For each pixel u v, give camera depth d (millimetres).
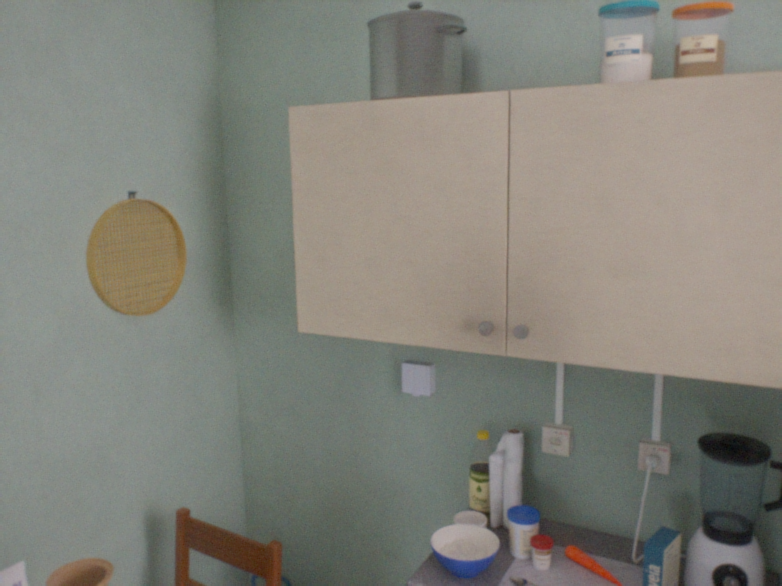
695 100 1313
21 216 1681
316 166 1751
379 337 1745
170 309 2130
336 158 1719
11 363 1685
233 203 2305
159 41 2019
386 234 1686
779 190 1271
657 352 1424
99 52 1843
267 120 2182
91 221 1857
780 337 1310
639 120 1367
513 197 1517
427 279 1652
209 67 2205
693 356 1391
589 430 1843
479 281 1589
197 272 2221
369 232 1708
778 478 1639
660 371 1427
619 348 1460
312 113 1731
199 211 2210
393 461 2166
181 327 2176
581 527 1893
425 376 2011
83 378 1870
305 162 1765
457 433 2039
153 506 2125
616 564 1711
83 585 1319
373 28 1672
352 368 2183
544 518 1949
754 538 1544
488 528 1895
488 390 1967
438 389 2045
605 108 1394
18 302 1690
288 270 2240
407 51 1622
